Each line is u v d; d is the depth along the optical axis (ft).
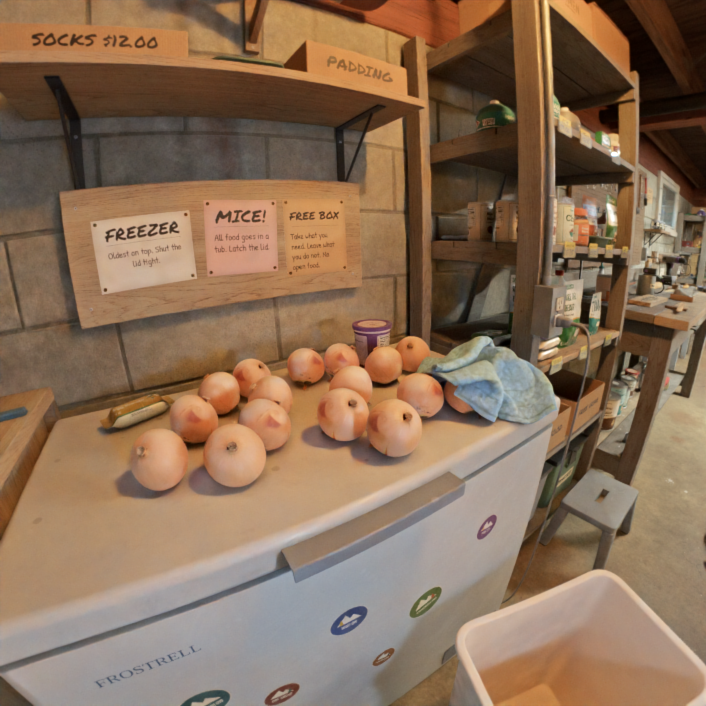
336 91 2.056
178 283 2.441
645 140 6.964
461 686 1.677
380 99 2.218
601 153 2.658
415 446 1.586
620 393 5.690
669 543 3.546
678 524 3.802
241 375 2.178
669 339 3.783
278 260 2.824
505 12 2.045
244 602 1.155
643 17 2.789
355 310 3.483
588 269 6.195
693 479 4.587
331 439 1.807
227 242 2.559
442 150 3.009
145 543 1.084
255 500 1.353
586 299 4.813
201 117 2.265
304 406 2.184
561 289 2.321
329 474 1.523
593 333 3.639
